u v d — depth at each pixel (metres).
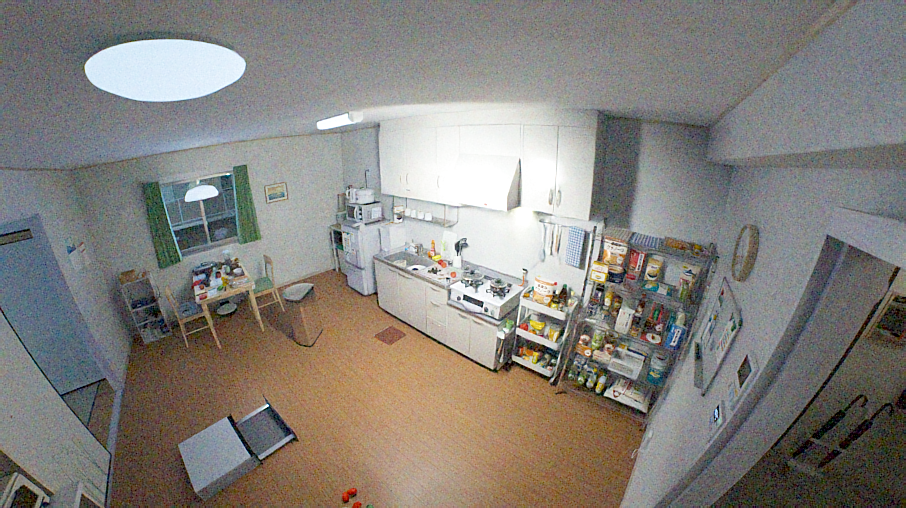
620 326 1.892
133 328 2.728
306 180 4.411
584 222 2.269
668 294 1.651
